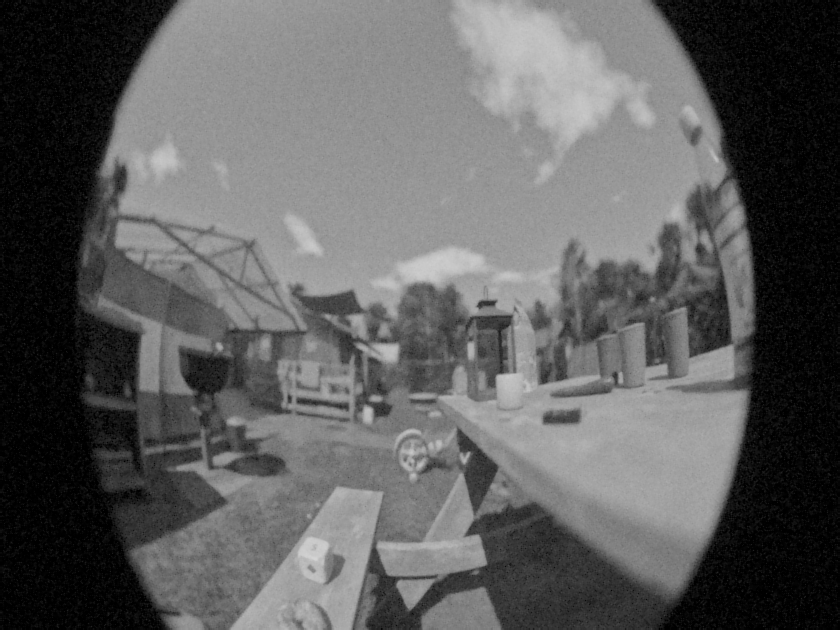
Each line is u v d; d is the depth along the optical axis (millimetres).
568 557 480
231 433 1383
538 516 429
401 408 5927
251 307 5322
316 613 147
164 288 773
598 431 133
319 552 259
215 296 4746
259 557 475
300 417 3660
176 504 321
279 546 608
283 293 4966
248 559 424
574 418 179
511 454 170
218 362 1020
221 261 3756
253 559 441
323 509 483
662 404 97
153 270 1854
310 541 279
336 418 4090
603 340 351
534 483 124
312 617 137
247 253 3426
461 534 437
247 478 1068
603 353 350
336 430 3171
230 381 5095
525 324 619
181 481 501
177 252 2259
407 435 1858
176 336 940
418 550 401
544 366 5253
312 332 7071
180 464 626
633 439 83
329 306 5513
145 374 491
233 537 483
